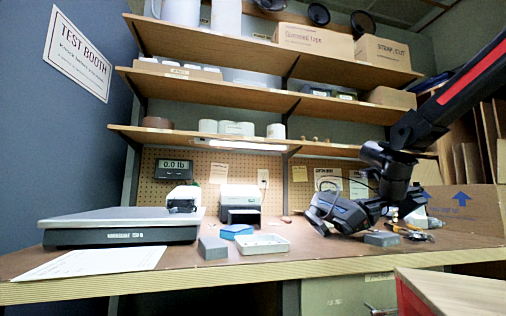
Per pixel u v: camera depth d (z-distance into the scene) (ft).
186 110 3.592
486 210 2.154
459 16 4.923
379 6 5.464
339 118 4.013
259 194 2.743
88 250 1.353
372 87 4.283
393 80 4.002
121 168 3.314
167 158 3.117
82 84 2.392
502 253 1.712
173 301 3.104
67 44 2.159
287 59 3.430
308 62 3.499
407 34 5.304
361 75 3.854
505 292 0.949
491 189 2.125
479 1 4.556
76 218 1.396
